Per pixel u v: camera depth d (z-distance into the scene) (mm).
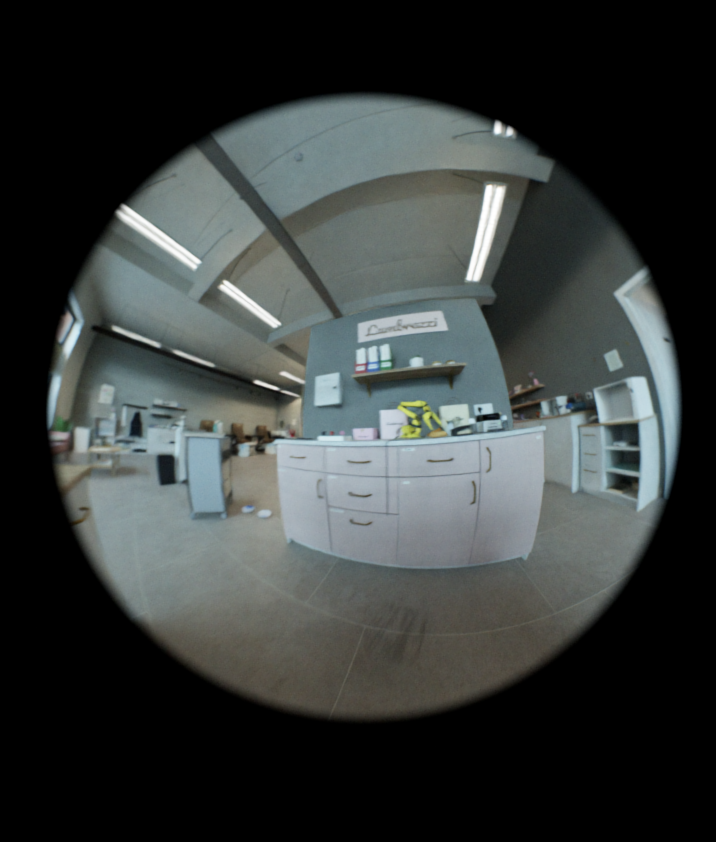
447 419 962
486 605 250
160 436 2382
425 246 1829
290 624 248
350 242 1835
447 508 628
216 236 1023
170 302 1483
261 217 894
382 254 2095
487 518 544
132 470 880
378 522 718
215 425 2131
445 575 526
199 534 613
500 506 534
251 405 6742
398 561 632
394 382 1287
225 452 1383
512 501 515
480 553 501
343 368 1463
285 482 942
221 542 644
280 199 773
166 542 355
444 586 449
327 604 396
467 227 1260
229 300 2528
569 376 1042
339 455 853
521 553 403
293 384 8341
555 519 532
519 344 2050
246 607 259
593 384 673
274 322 2435
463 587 404
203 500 872
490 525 528
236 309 2888
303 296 3037
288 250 1526
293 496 905
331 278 2635
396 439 841
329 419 1416
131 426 1601
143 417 2021
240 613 216
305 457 920
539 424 1347
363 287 2941
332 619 312
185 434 1520
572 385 1008
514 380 2426
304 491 885
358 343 1463
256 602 308
